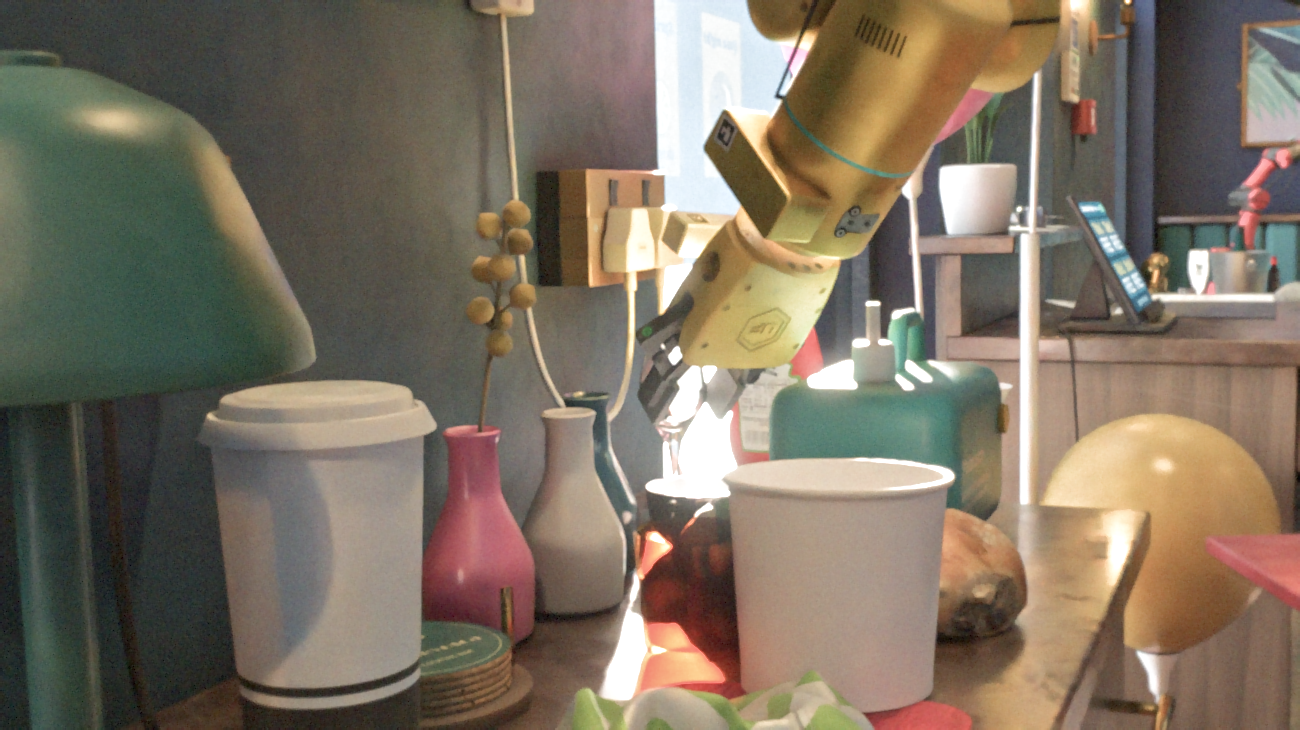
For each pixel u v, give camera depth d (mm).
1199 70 6257
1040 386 1753
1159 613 1352
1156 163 6269
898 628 682
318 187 836
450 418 974
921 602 690
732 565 766
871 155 891
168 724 699
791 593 682
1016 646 790
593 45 1162
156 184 269
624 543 886
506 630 749
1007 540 837
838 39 872
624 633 833
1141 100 6085
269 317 283
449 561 797
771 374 1101
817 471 775
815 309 1021
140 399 708
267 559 562
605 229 1090
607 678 753
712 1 1761
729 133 934
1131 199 6143
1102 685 988
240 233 285
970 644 796
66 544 296
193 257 269
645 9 1255
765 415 1109
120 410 696
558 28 1106
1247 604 1371
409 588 589
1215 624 1367
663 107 1629
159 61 715
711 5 1758
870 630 677
